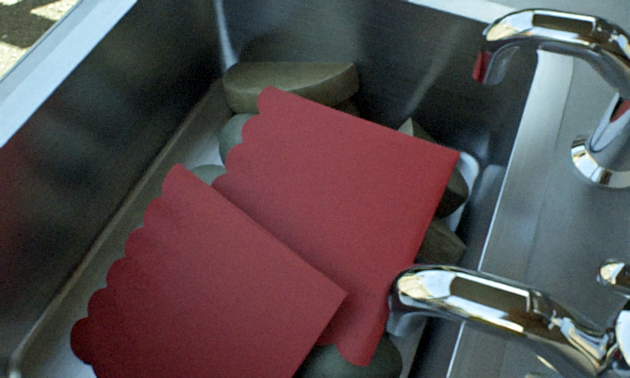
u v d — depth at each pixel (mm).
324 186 430
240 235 409
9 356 440
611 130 340
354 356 383
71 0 1828
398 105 551
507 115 487
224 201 417
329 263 409
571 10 462
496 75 347
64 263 471
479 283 222
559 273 332
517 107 452
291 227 424
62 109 417
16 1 1821
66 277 478
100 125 462
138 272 432
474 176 546
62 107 416
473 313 220
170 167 548
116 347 429
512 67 466
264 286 398
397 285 238
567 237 346
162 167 548
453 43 475
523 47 323
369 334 386
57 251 458
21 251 420
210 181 469
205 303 410
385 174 423
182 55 543
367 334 386
